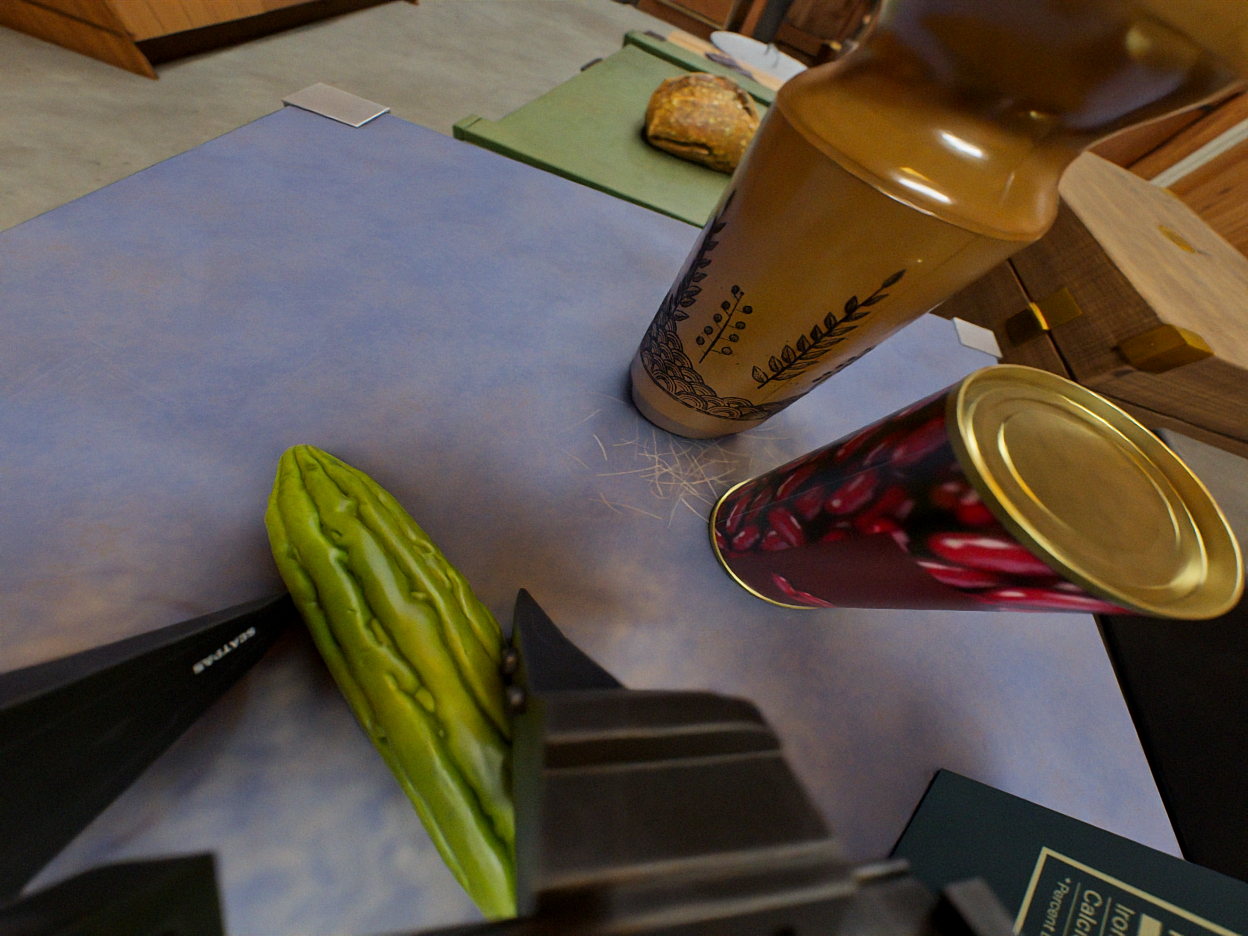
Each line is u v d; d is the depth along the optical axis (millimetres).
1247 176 1765
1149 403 492
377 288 185
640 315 228
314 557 98
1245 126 2382
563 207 259
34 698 58
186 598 114
